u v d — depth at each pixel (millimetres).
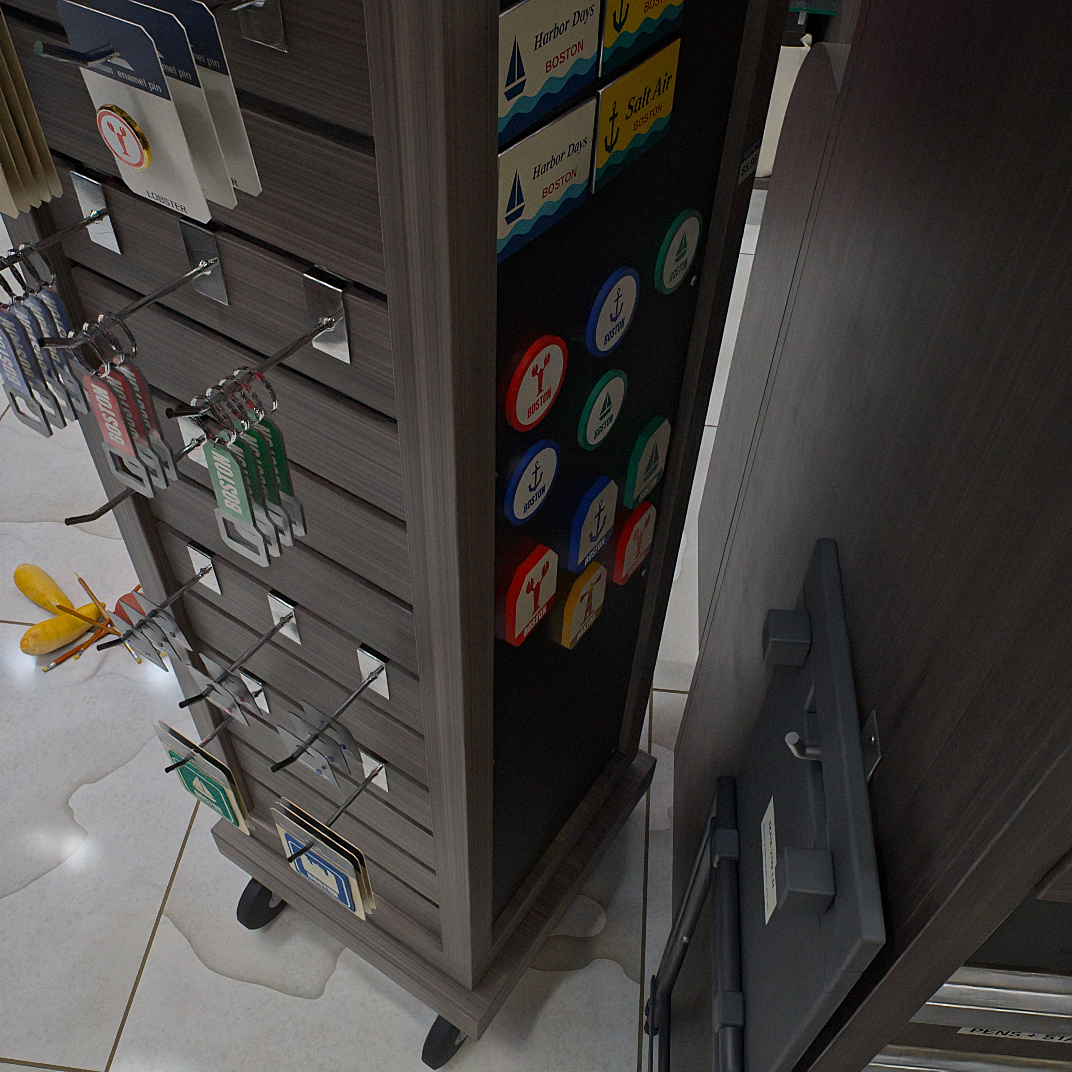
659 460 808
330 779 713
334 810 982
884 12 667
